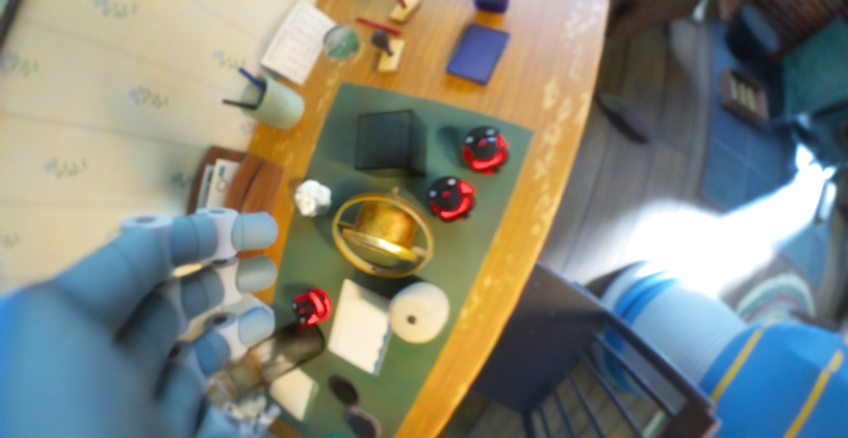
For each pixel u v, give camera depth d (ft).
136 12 0.596
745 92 2.040
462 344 1.246
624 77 2.919
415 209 1.069
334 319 1.458
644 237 2.930
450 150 1.251
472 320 1.232
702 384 1.092
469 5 1.202
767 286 2.023
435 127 1.270
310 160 1.494
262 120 1.338
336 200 1.439
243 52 1.366
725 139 2.363
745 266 2.269
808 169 1.483
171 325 0.276
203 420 0.293
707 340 1.345
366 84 1.387
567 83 1.077
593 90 3.090
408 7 1.247
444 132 1.258
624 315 2.504
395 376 1.352
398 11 1.265
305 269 1.513
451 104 1.249
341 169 1.428
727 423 0.693
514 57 1.148
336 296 1.449
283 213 1.566
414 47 1.301
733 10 1.617
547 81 1.106
